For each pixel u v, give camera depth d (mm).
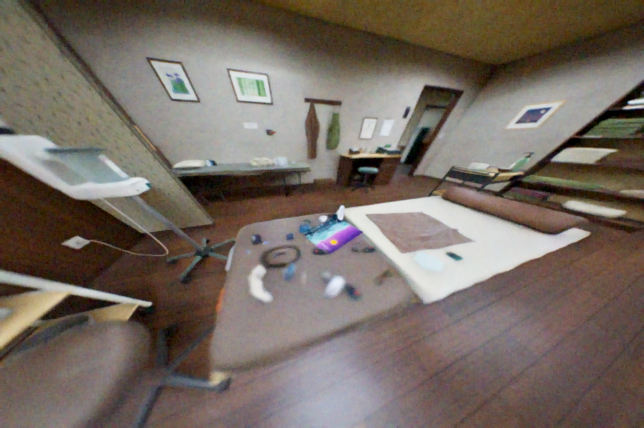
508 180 1250
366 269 511
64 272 823
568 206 1819
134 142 838
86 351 321
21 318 421
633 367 609
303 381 561
